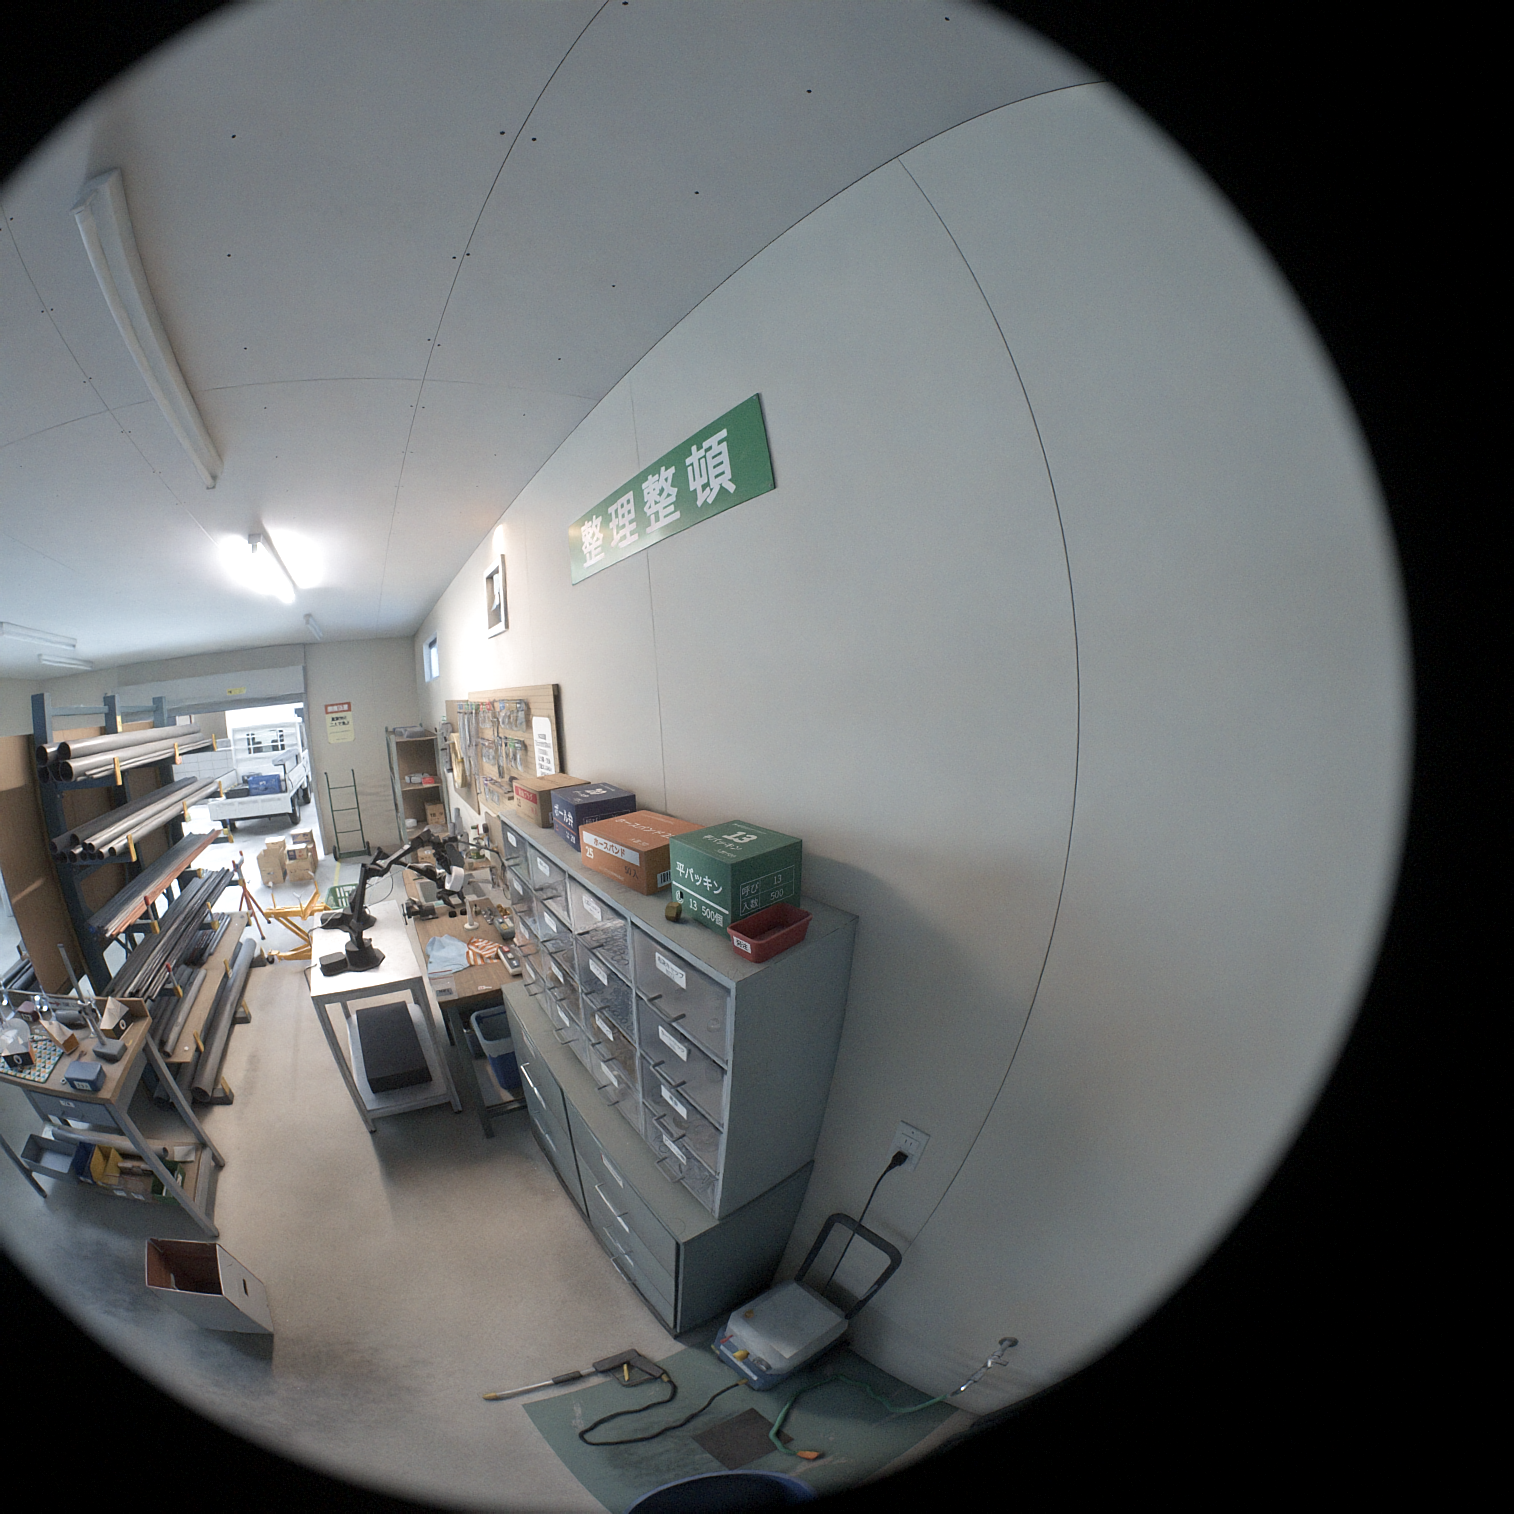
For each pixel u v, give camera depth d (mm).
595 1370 531
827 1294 610
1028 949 447
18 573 1143
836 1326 428
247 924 2970
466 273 704
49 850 1208
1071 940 392
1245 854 186
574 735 1699
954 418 475
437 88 248
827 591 732
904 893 638
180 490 1235
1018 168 190
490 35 163
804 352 664
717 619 984
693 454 971
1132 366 228
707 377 891
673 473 1043
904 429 548
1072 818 410
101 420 676
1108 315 223
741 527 886
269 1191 1082
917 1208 496
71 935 1228
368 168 375
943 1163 484
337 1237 963
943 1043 546
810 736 798
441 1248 1030
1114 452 295
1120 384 254
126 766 1561
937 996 569
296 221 433
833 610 727
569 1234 1155
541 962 1454
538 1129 1584
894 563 614
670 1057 828
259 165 272
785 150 393
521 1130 1739
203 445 973
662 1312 715
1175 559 260
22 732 3281
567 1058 1244
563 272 742
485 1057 2068
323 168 339
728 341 813
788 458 753
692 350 913
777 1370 355
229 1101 1532
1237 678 206
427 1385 379
